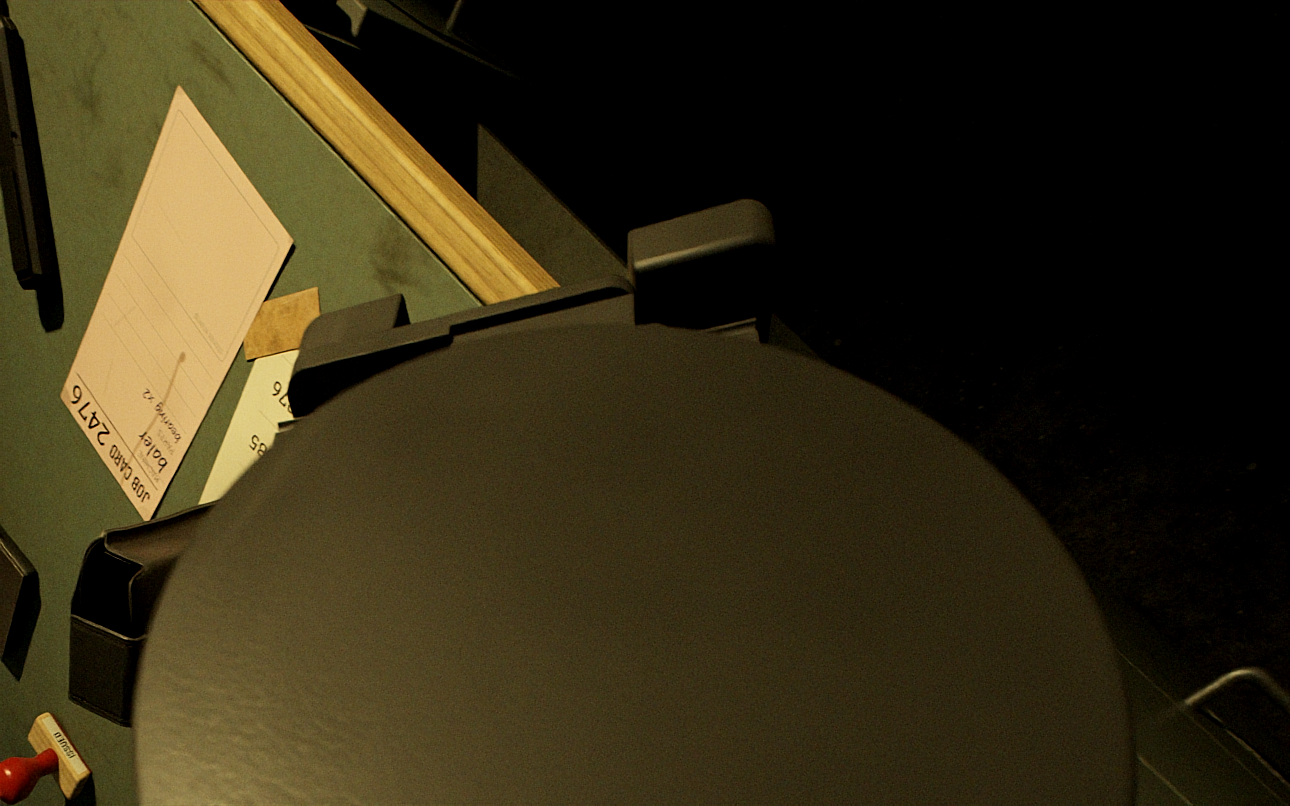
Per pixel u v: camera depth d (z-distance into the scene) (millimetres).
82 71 516
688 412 60
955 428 1032
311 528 63
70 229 559
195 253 506
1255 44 821
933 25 945
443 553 59
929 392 1036
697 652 50
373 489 64
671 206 1131
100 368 579
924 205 990
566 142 992
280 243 471
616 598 54
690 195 1115
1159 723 583
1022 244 955
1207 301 891
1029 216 946
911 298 1020
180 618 62
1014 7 908
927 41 951
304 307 475
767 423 58
